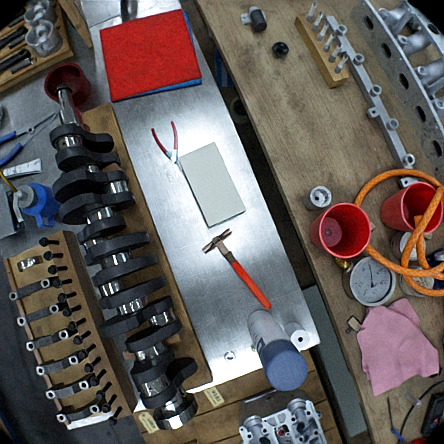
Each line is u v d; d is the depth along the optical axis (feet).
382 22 1.785
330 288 1.883
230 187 1.837
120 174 1.704
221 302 1.972
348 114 1.981
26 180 2.041
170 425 1.437
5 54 2.048
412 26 2.021
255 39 2.028
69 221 1.611
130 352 1.517
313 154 1.956
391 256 1.900
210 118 2.077
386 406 1.814
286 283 1.983
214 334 1.955
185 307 1.948
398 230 1.915
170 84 2.077
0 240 2.004
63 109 1.650
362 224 1.658
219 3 2.056
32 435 4.491
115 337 1.952
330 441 2.475
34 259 1.892
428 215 1.488
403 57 1.761
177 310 1.897
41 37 1.914
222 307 1.970
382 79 2.006
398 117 1.982
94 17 2.144
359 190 1.936
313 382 2.525
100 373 1.717
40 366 1.773
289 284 1.983
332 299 1.877
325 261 1.898
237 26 2.037
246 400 2.486
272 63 2.011
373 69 2.013
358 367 1.840
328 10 2.056
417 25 1.960
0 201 1.823
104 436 4.515
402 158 1.879
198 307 1.970
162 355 1.524
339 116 1.979
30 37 1.949
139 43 2.107
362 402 1.843
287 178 1.942
